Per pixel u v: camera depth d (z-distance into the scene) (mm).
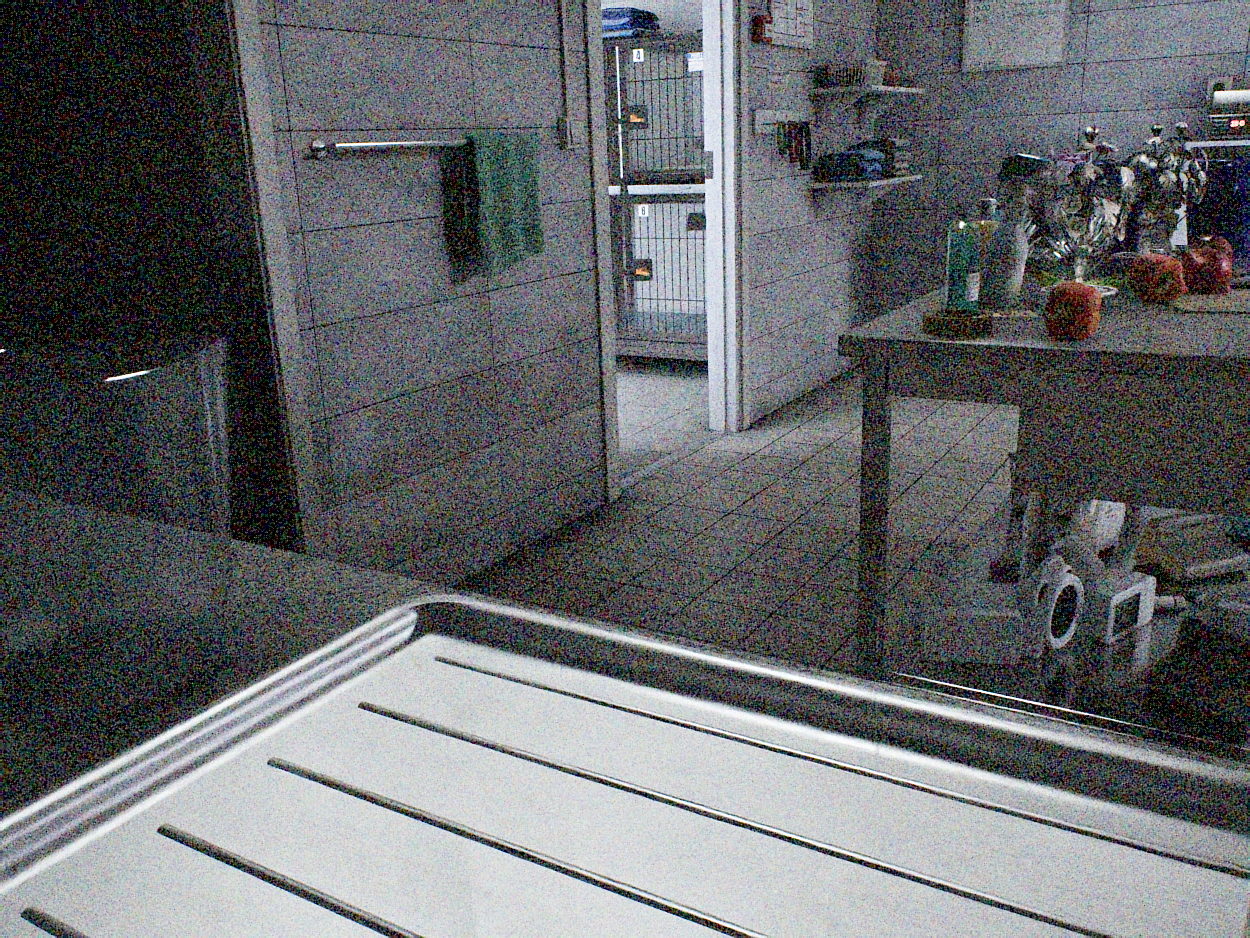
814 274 4683
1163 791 278
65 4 2857
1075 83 4618
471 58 2622
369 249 2407
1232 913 242
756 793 294
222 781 311
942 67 4878
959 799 287
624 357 5763
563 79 2945
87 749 346
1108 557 2192
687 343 5141
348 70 2293
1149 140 2063
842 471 3640
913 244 5157
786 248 4390
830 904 251
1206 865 258
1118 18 4472
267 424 2273
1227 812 270
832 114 4436
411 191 2499
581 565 2916
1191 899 247
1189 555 2069
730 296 4047
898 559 2865
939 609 1777
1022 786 292
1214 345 1402
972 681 1721
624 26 5011
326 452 2369
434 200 2569
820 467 3694
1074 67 4603
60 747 348
